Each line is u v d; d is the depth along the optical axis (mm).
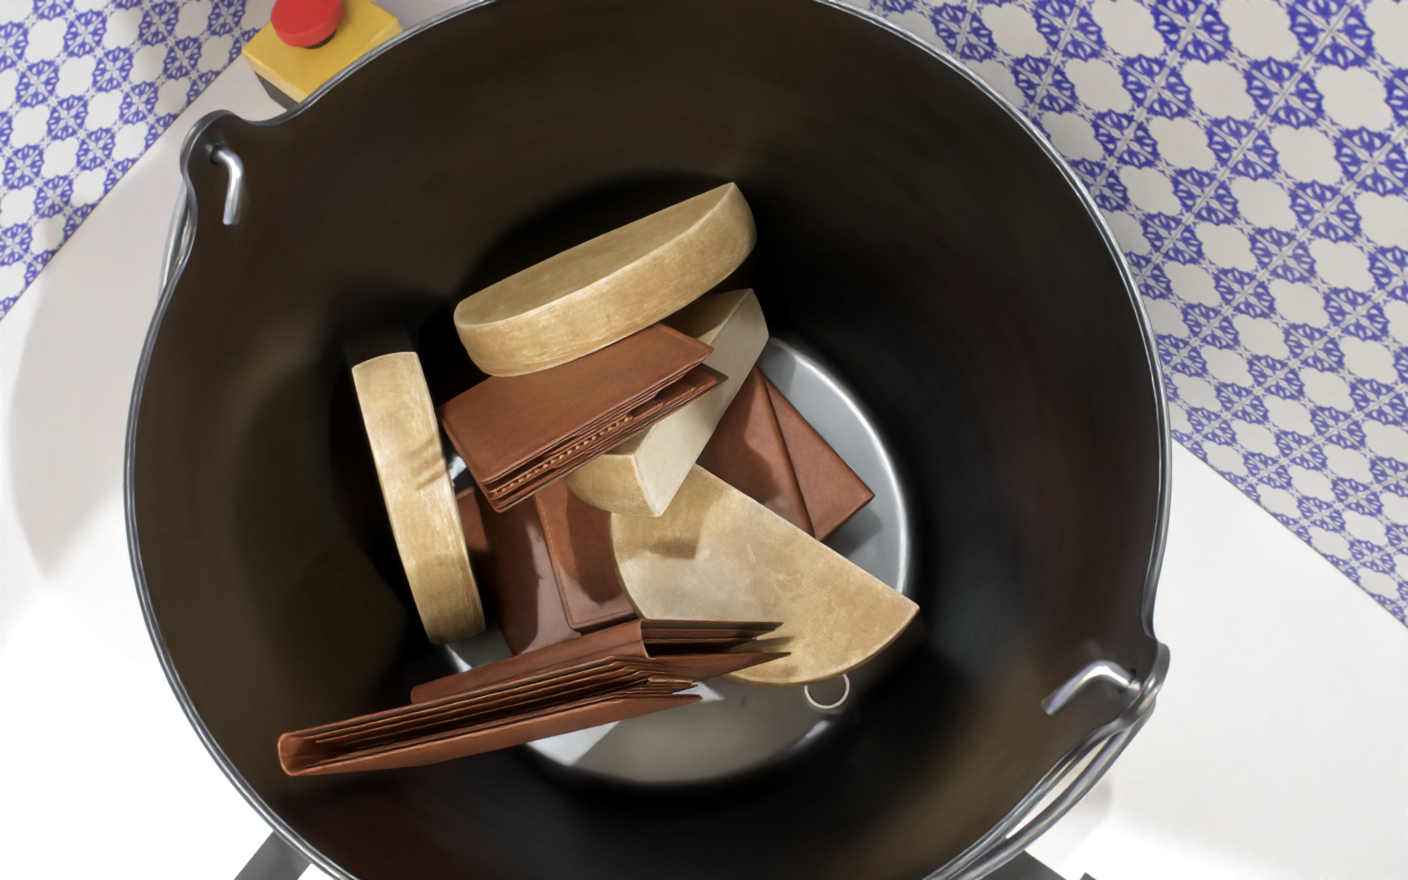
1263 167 362
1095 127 412
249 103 627
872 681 528
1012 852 319
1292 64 313
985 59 424
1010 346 428
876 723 495
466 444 416
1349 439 452
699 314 493
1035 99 424
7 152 517
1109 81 384
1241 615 541
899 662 525
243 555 387
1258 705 528
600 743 522
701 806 497
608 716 343
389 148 414
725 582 457
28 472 562
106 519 555
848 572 458
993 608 440
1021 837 317
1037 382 415
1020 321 415
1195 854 507
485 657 533
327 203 408
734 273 544
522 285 477
